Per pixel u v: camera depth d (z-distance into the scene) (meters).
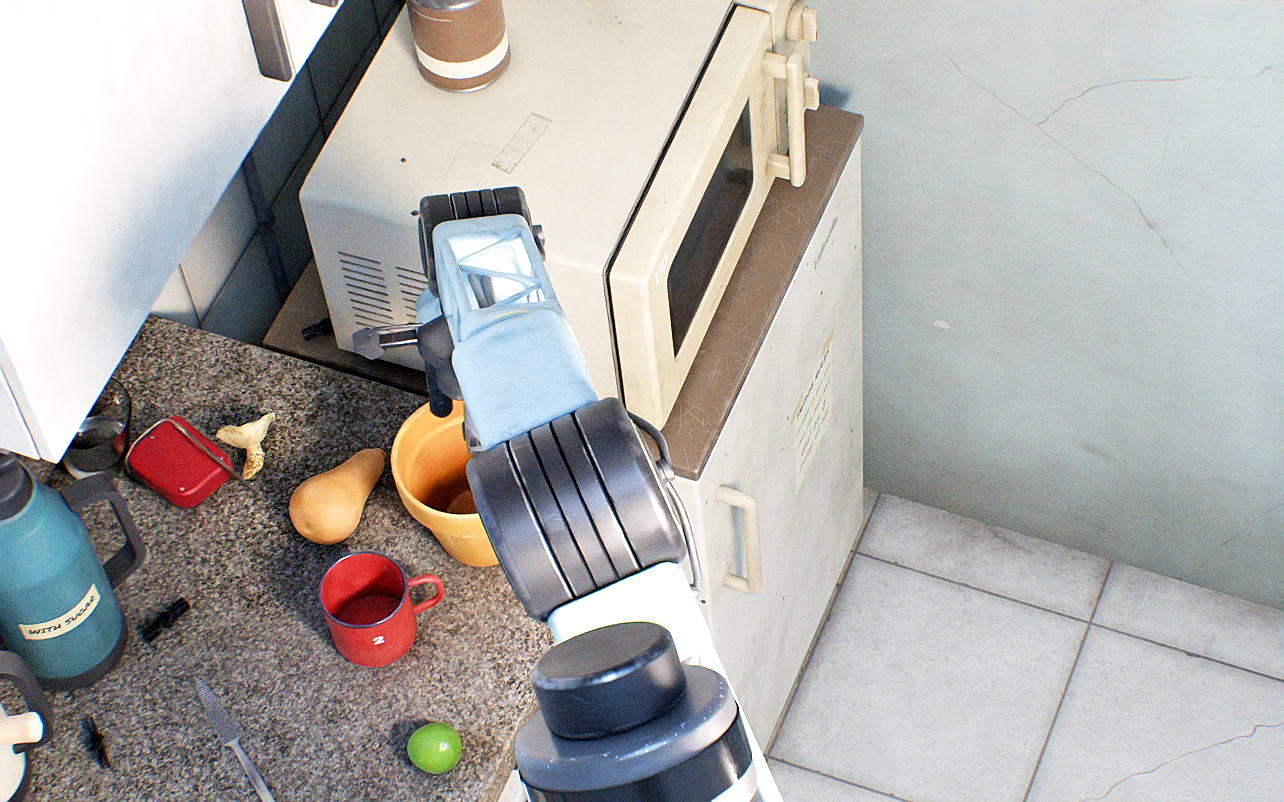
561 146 2.572
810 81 2.804
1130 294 3.103
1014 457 3.460
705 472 2.706
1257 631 3.488
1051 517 3.538
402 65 2.644
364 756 2.480
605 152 2.564
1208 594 3.525
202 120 2.065
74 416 2.003
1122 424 3.312
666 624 1.725
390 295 2.647
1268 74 2.729
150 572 2.608
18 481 2.336
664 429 2.699
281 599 2.581
